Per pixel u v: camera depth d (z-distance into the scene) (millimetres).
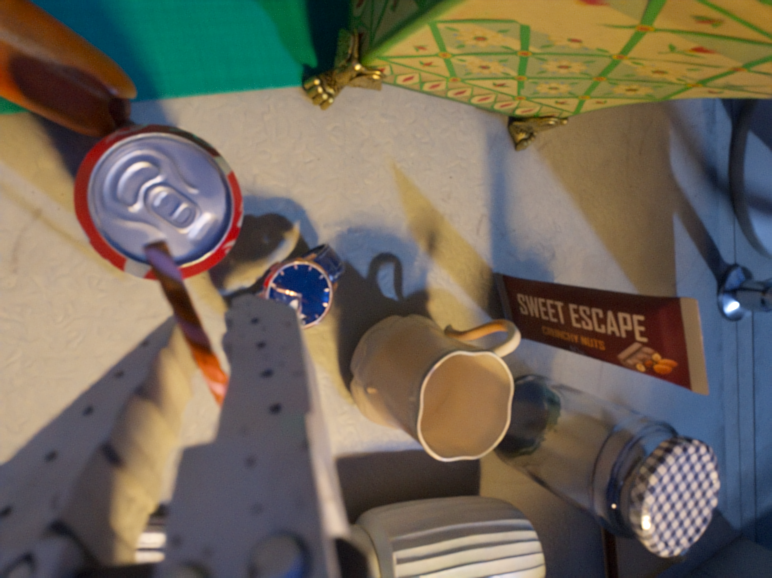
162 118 283
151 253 92
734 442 582
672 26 167
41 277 266
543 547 459
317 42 312
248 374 89
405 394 283
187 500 56
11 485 75
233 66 292
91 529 74
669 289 497
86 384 281
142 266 184
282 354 92
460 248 381
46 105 233
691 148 487
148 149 177
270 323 103
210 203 189
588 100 304
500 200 393
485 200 387
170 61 277
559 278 430
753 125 506
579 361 452
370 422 364
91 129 245
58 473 75
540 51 228
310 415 70
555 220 420
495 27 205
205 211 188
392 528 318
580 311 316
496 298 402
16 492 73
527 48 226
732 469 587
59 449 80
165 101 282
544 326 355
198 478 58
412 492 388
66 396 277
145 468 90
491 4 179
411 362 289
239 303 113
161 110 282
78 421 86
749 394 585
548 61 241
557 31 197
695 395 536
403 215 357
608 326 300
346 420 356
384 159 345
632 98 289
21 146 256
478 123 376
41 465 77
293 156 318
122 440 85
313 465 58
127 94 249
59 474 75
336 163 331
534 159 403
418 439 273
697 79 233
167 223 182
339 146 330
